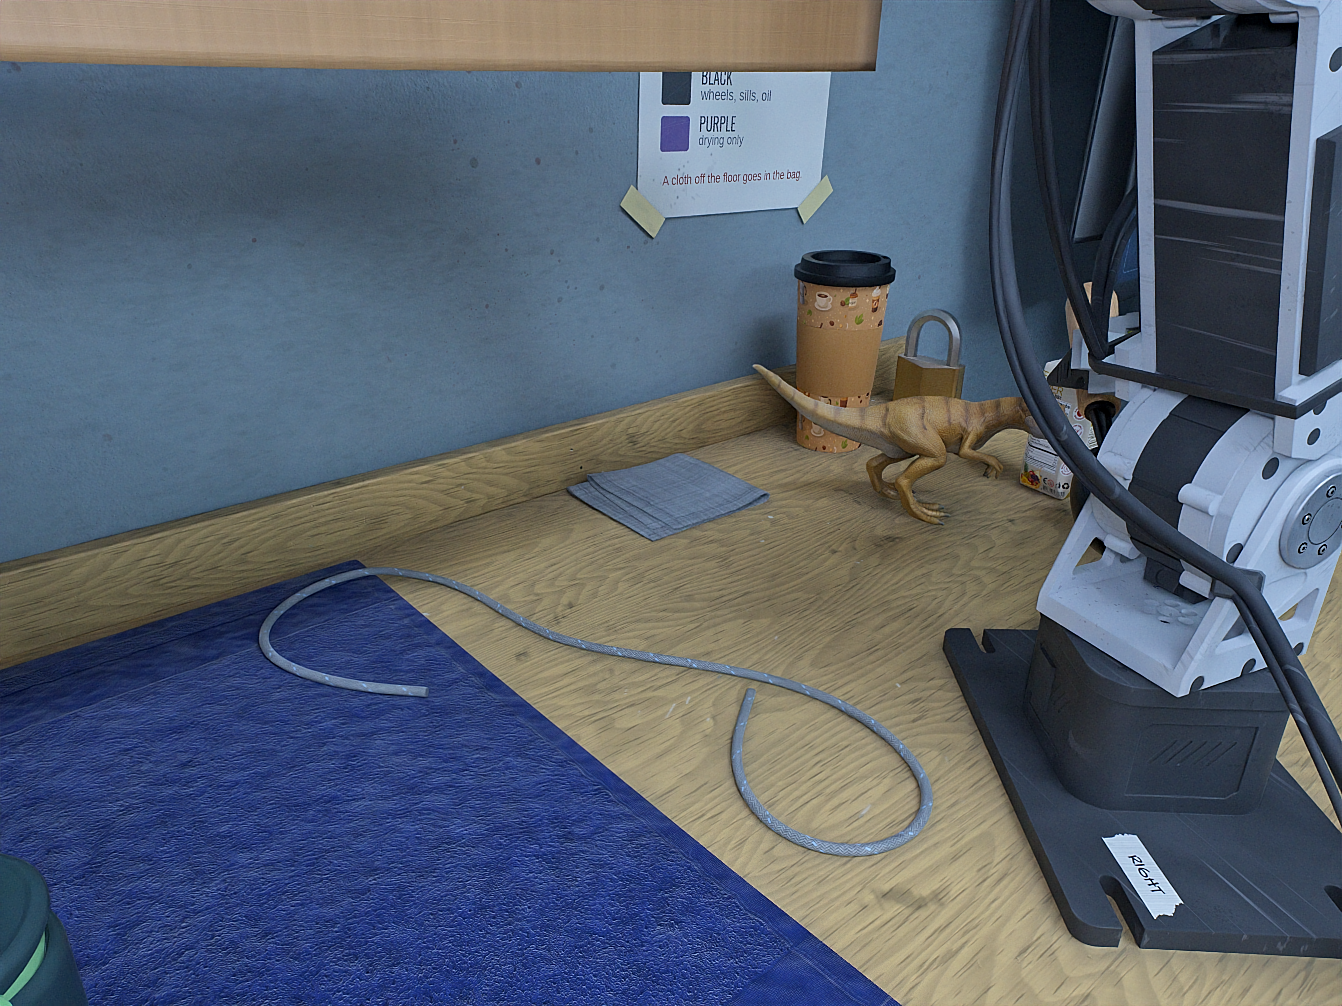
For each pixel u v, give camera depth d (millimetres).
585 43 317
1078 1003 351
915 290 1019
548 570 638
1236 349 366
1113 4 318
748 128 795
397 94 605
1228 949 371
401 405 676
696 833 423
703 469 776
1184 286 372
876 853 411
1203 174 343
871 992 349
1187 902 381
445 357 686
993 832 426
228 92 546
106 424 561
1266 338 352
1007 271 326
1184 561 396
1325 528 380
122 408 564
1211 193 344
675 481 764
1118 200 964
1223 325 365
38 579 537
